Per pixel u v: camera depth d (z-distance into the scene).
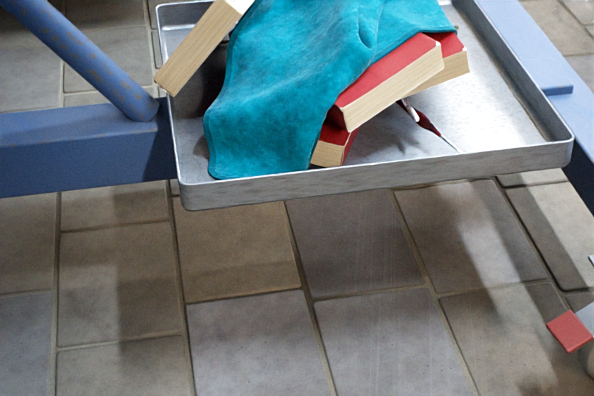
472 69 1.011
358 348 0.937
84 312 0.981
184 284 1.012
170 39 1.071
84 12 1.514
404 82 0.849
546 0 1.528
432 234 1.074
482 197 1.125
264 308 0.983
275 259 1.042
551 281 1.013
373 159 0.884
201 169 0.875
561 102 0.984
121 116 0.954
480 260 1.039
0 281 1.020
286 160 0.848
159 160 0.956
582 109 0.973
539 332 0.952
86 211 1.113
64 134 0.930
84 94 1.321
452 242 1.063
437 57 0.859
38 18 0.866
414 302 0.987
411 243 1.065
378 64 0.851
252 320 0.969
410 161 0.835
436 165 0.843
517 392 0.892
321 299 0.996
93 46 0.904
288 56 0.882
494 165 0.854
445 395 0.889
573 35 1.434
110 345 0.944
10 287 1.013
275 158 0.855
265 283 1.012
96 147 0.935
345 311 0.978
